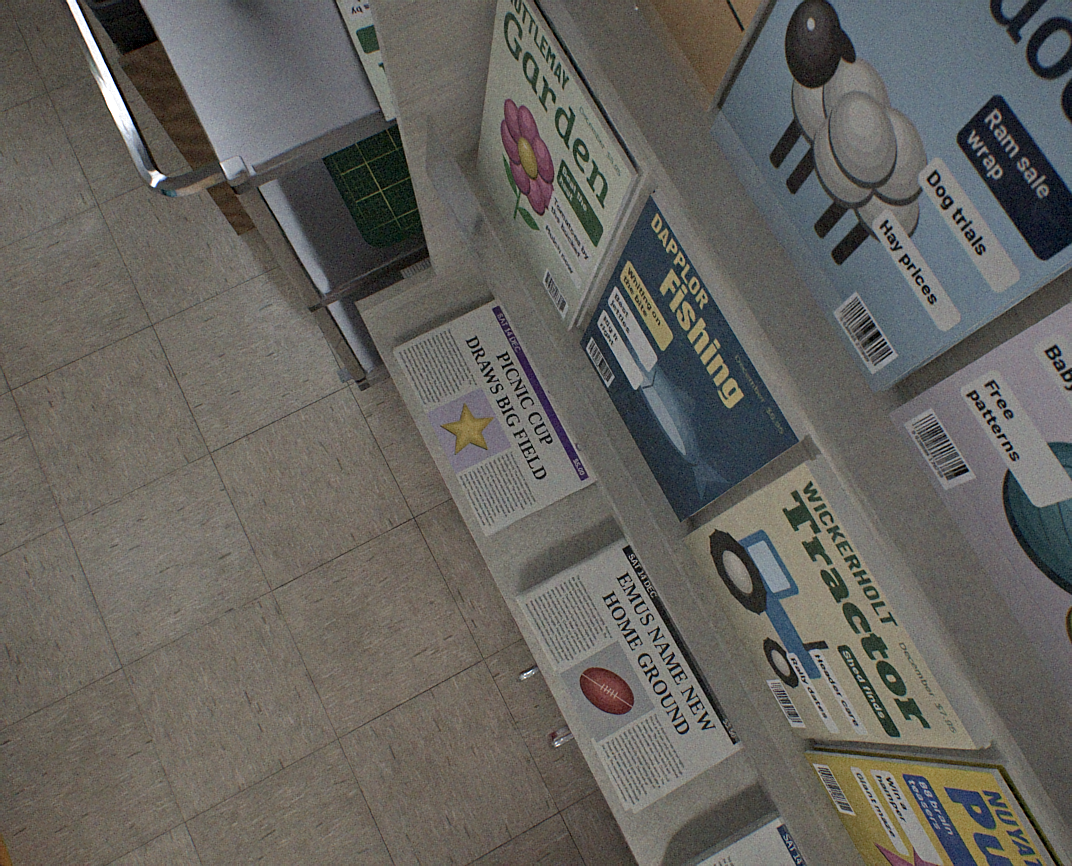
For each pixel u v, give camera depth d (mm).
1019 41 368
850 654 646
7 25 1906
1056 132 370
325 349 1749
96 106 1865
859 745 733
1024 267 413
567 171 734
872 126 461
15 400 1712
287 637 1618
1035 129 378
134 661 1603
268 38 939
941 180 435
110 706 1584
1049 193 385
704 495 775
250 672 1602
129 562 1644
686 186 578
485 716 1593
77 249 1788
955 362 502
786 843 1031
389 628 1626
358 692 1598
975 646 513
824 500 588
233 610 1627
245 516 1668
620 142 653
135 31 1265
